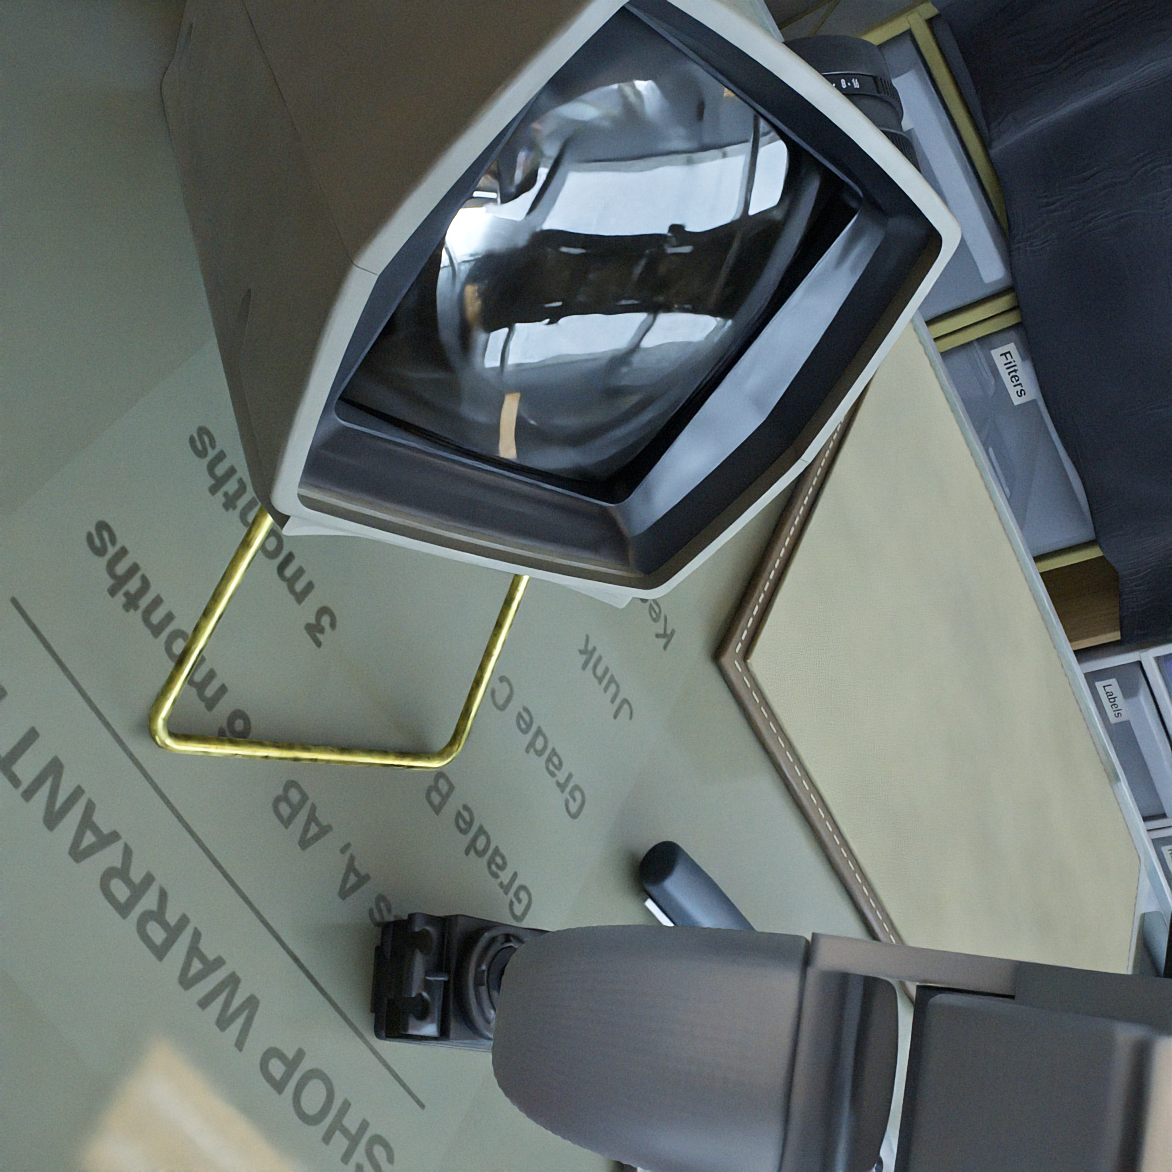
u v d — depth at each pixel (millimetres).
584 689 274
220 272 173
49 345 187
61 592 181
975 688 432
